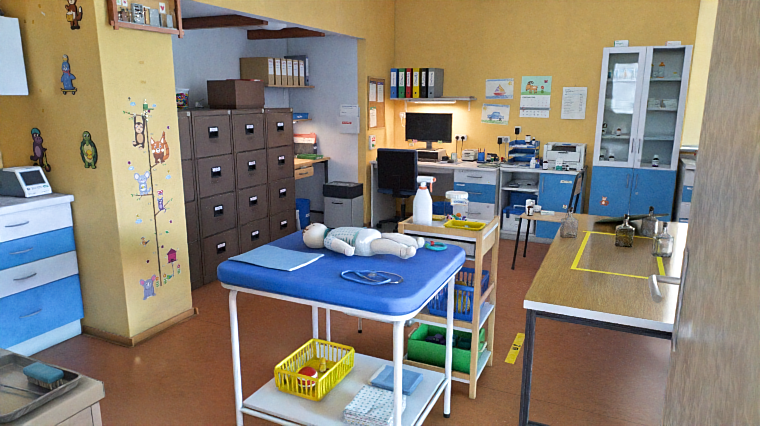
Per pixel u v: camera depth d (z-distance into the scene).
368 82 5.421
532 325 1.882
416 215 2.511
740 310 0.604
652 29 4.875
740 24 0.777
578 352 2.971
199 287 3.933
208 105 4.723
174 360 2.854
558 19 5.192
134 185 2.939
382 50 5.682
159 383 2.626
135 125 2.906
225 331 3.206
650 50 4.528
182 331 3.203
